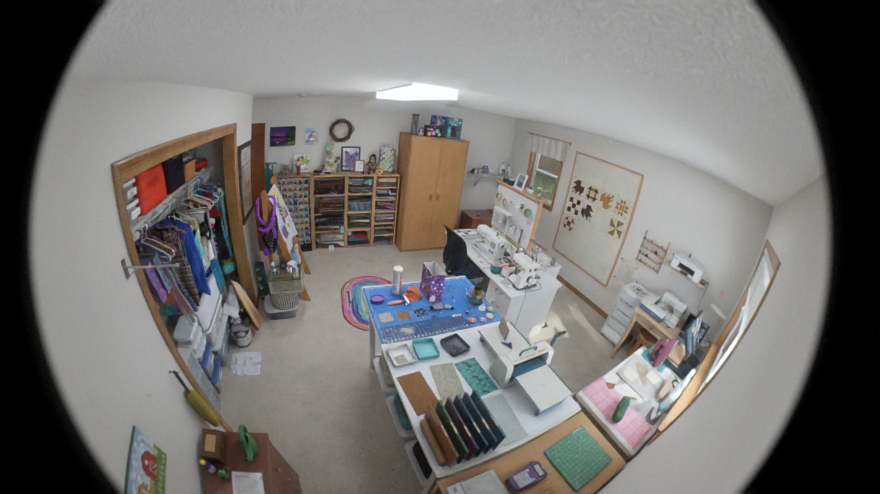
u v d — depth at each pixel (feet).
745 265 5.056
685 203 7.574
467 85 4.981
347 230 14.742
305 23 1.519
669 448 1.566
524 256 9.032
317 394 6.868
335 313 10.286
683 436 1.464
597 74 1.906
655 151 7.929
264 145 11.282
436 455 3.230
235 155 7.162
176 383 2.622
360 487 4.544
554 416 4.017
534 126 15.389
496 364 4.794
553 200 14.633
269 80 4.805
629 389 4.457
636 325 9.824
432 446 3.354
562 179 13.918
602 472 2.810
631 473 2.029
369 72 4.360
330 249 14.634
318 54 2.706
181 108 3.212
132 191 2.995
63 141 0.637
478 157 17.045
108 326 1.382
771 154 1.033
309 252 14.128
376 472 5.014
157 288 3.247
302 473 4.505
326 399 6.785
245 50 2.000
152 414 1.692
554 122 11.383
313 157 13.457
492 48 2.039
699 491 0.398
